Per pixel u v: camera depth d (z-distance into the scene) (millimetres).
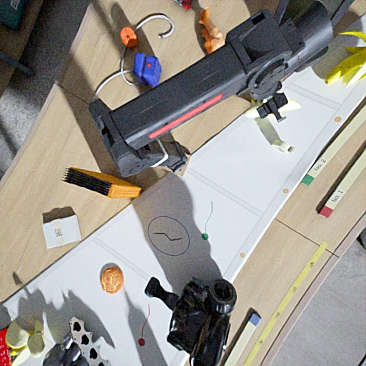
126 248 749
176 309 555
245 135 675
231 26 684
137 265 741
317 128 640
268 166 663
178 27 714
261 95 390
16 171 824
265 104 445
